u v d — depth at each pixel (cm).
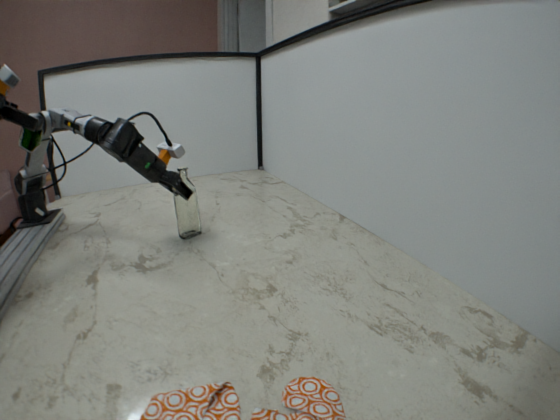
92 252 65.7
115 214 90.5
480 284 46.5
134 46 188.1
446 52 44.2
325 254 65.8
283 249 68.3
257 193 109.0
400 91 57.6
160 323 44.1
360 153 75.0
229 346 40.2
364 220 78.3
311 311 47.6
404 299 49.3
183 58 114.0
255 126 139.0
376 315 45.8
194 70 117.9
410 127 57.4
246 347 40.1
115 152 52.0
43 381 29.5
